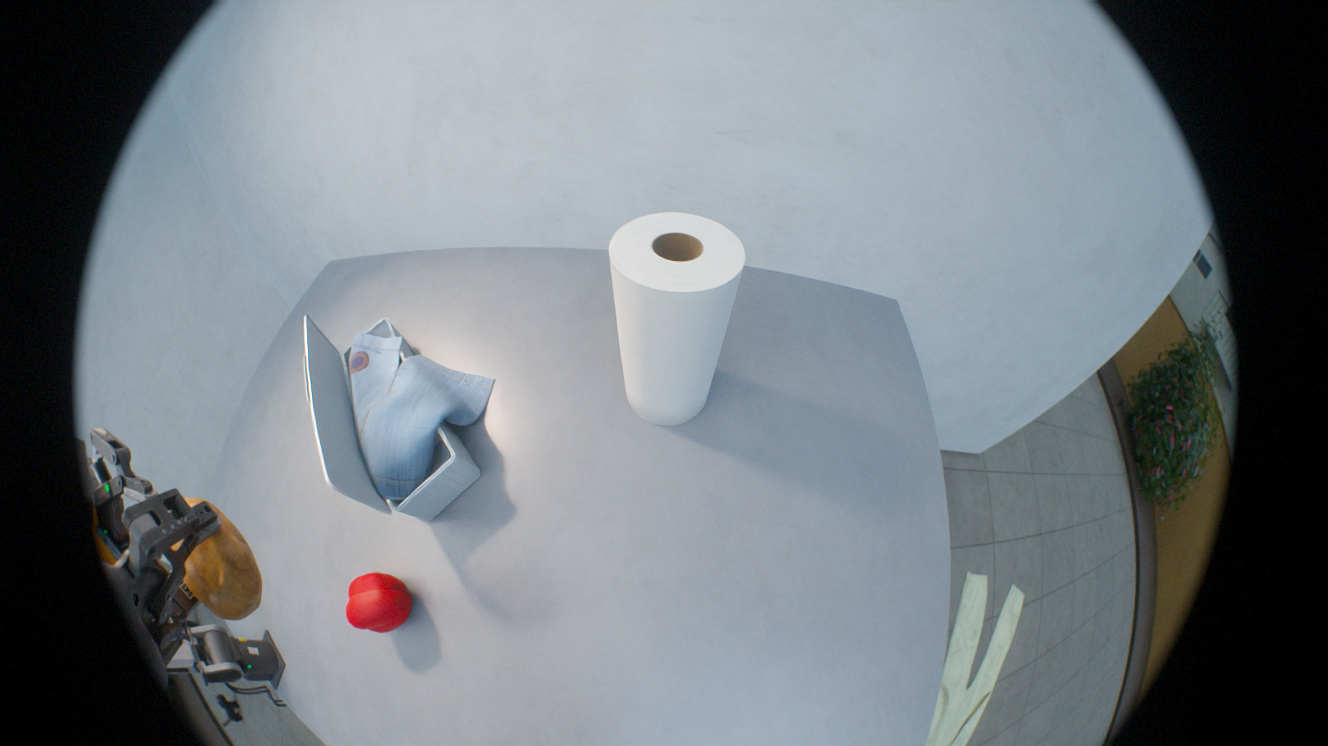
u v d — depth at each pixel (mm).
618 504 372
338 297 581
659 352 292
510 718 224
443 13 251
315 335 321
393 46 280
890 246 552
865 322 528
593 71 386
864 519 354
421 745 172
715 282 234
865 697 227
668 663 276
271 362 479
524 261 599
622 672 269
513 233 718
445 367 449
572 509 367
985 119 250
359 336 392
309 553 287
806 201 531
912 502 360
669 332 267
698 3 267
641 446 410
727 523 360
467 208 658
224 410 766
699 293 232
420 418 330
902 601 290
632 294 247
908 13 173
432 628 273
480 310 532
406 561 314
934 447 400
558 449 406
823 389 454
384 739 158
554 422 425
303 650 194
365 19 197
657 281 234
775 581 322
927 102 287
